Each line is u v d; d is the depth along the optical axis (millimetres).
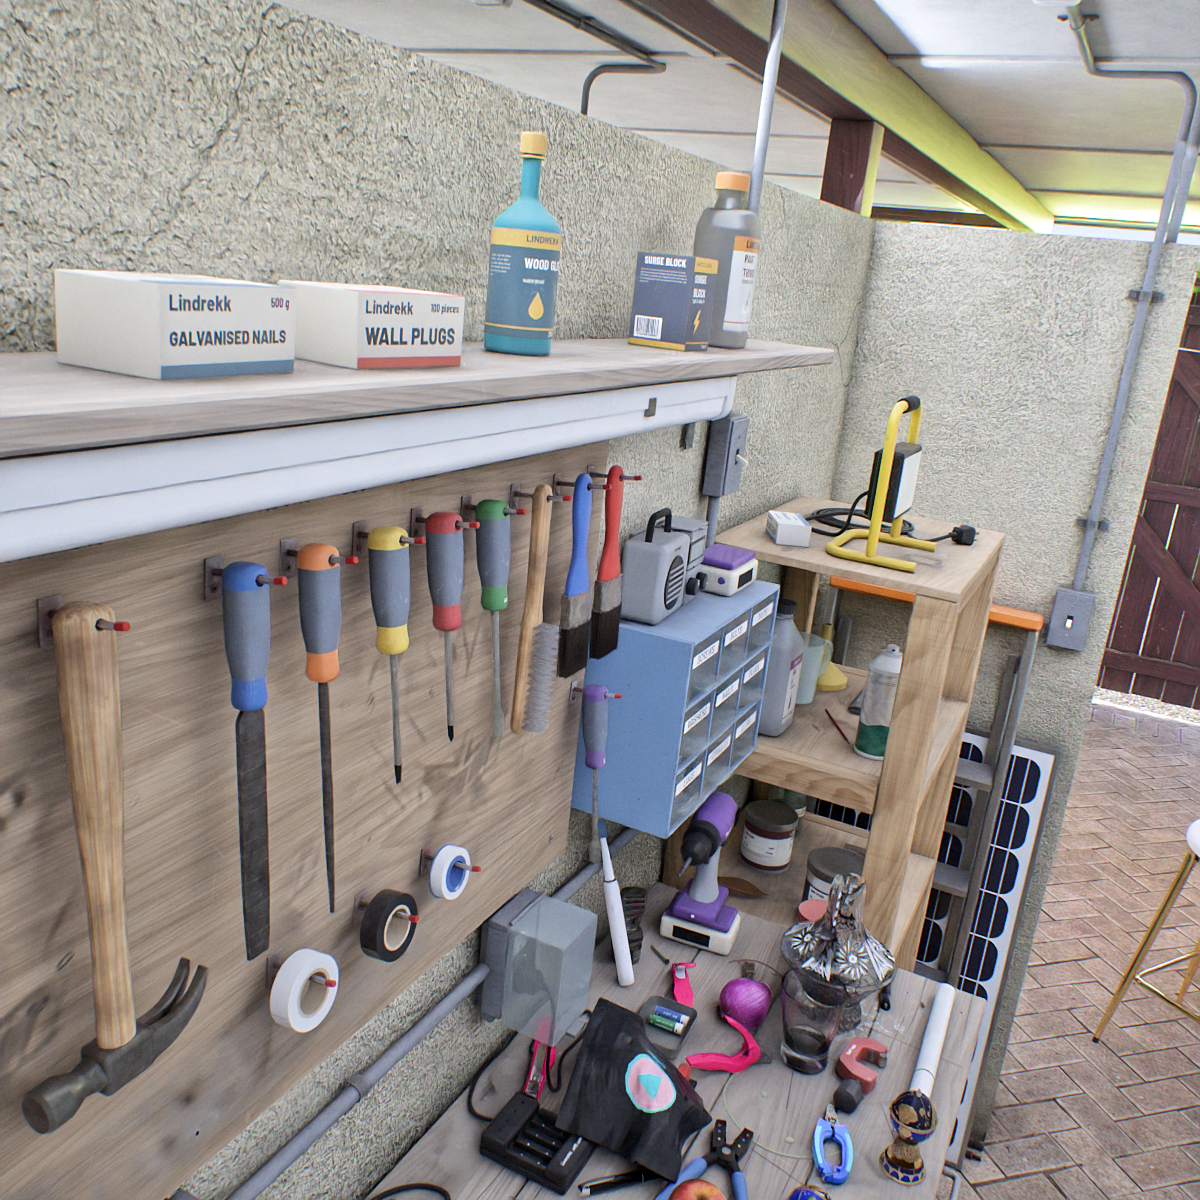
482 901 1260
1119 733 5374
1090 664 2322
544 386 852
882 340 2378
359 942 1043
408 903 1024
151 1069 822
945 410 2349
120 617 704
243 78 751
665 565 1392
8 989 689
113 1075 710
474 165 1007
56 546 517
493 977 1349
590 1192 1250
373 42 857
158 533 717
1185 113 2028
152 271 719
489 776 1208
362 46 846
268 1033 945
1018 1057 2969
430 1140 1308
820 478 2374
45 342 658
